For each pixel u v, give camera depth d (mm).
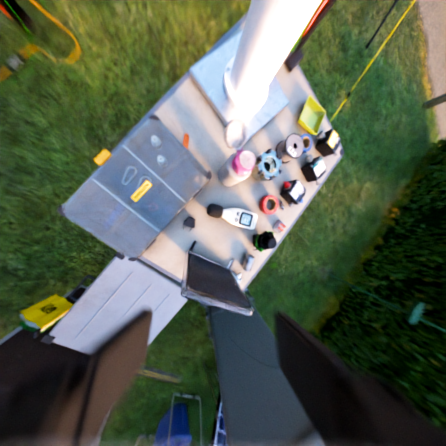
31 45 609
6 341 340
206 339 1213
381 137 1473
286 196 334
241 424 426
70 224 781
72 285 826
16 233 699
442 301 992
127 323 55
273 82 280
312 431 384
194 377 1252
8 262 709
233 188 309
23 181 685
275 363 583
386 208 1759
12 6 514
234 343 705
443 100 1523
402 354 979
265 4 135
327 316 1562
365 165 1484
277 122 315
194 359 1201
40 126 664
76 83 684
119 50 702
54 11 611
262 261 368
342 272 1670
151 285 354
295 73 308
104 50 693
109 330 342
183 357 1171
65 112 687
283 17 137
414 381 859
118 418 1069
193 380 1240
